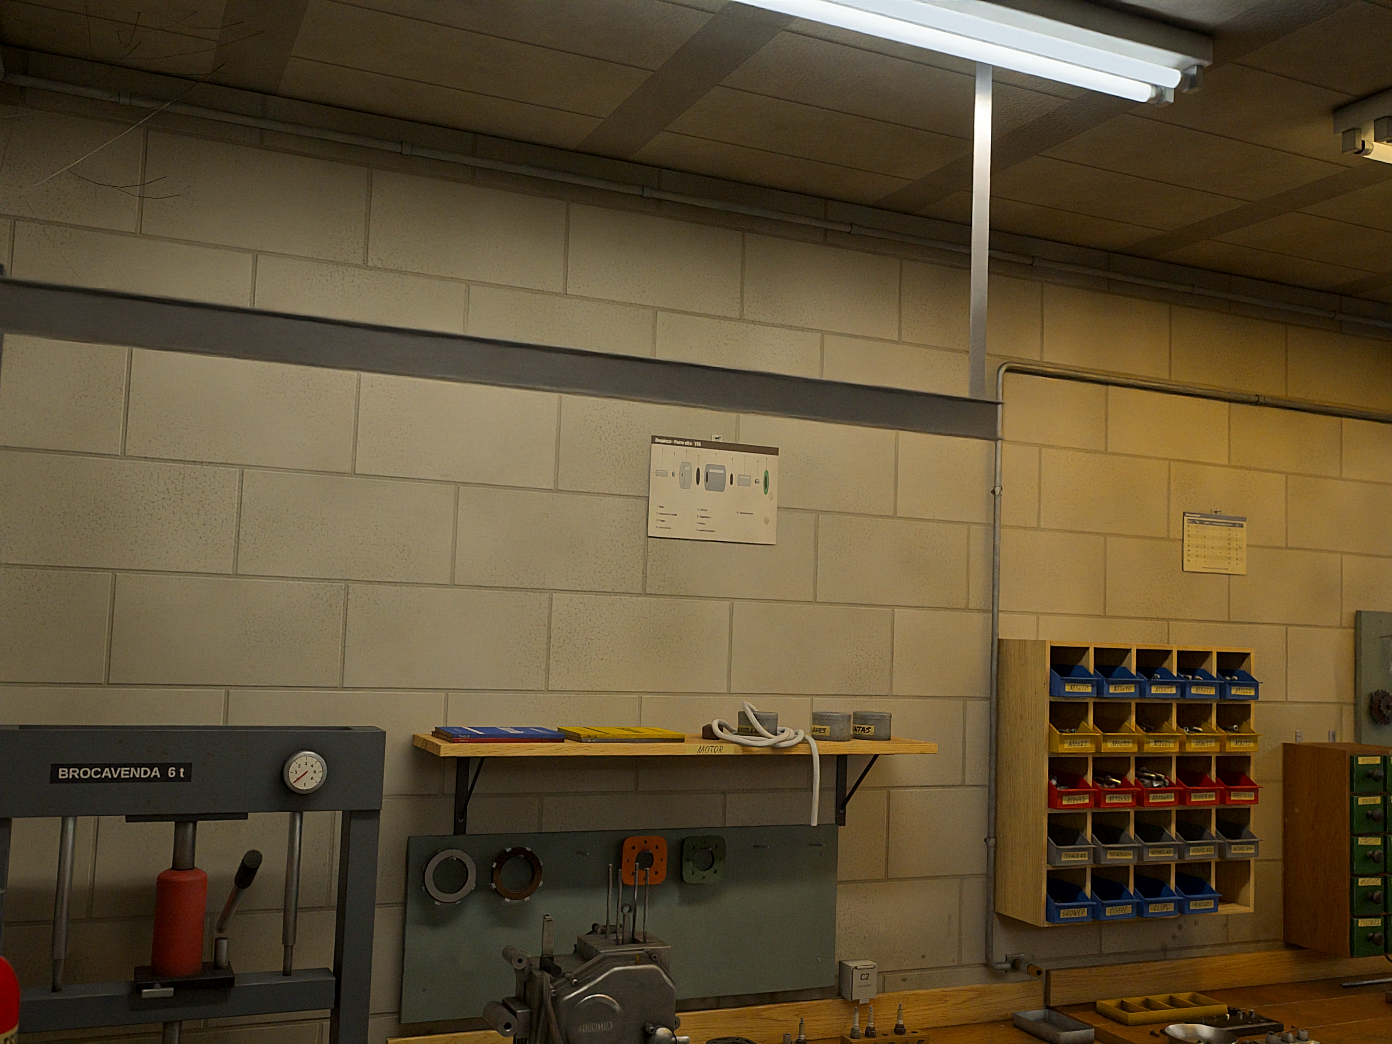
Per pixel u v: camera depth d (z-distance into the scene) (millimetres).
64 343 2328
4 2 2149
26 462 2293
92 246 2356
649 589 2750
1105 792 2957
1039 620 3151
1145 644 3060
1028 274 3197
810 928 2823
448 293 2613
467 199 2640
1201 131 2502
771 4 1882
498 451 2636
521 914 2570
